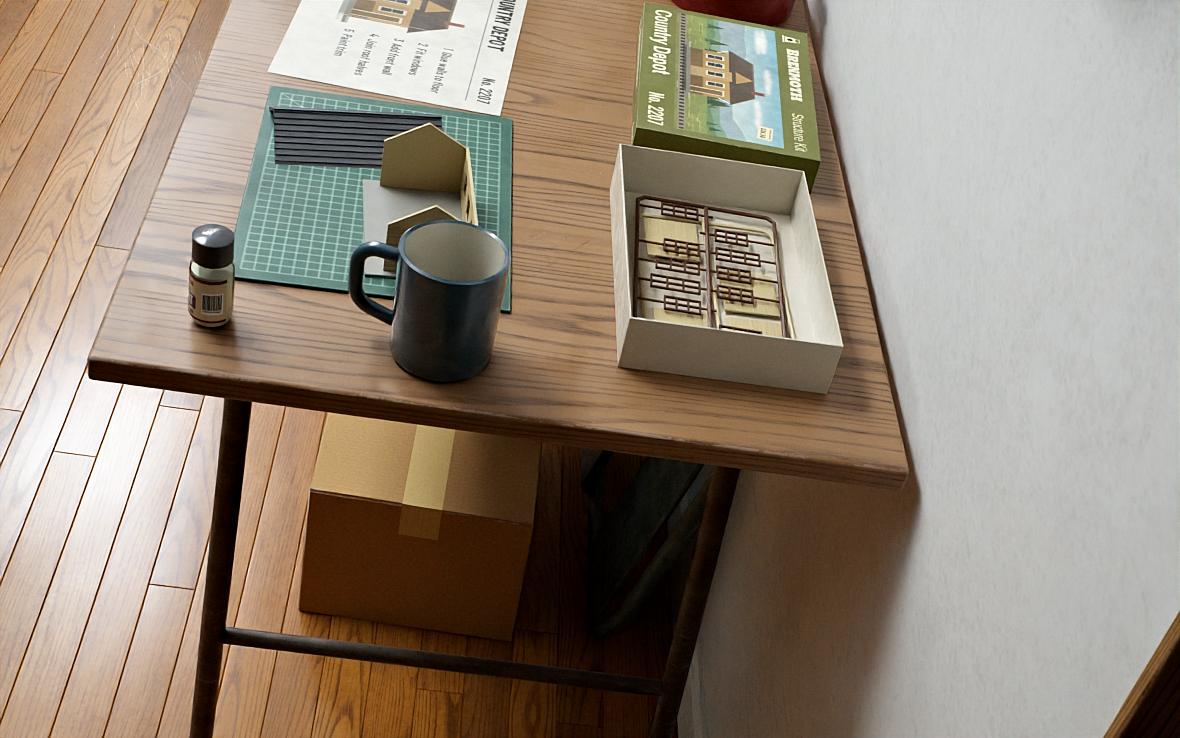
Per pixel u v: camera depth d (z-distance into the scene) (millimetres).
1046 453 973
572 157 1439
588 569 2112
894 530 1249
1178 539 795
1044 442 979
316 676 1914
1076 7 1024
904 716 1166
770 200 1415
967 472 1105
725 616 1822
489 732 1894
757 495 1744
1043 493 970
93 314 2357
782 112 1496
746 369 1217
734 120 1468
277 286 1218
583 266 1310
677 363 1213
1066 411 952
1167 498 812
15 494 2055
